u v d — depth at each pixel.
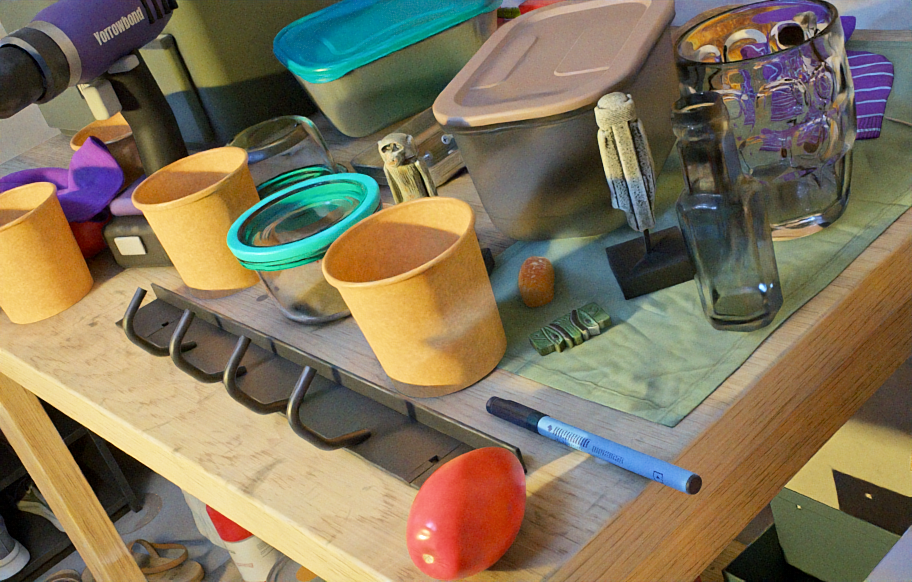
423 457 0.614
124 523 2.251
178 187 0.898
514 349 0.681
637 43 0.741
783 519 1.210
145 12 0.916
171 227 0.837
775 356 0.602
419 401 0.667
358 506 0.601
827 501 1.299
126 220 0.949
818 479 1.290
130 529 2.227
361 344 0.744
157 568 1.999
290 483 0.637
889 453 1.185
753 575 1.225
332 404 0.687
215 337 0.808
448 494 0.510
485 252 0.765
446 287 0.629
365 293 0.627
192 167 0.898
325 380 0.713
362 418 0.664
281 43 1.073
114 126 1.077
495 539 0.509
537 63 0.780
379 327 0.642
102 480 2.319
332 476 0.631
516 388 0.649
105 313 0.909
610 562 0.542
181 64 1.091
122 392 0.788
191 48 1.076
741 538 1.462
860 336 0.647
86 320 0.909
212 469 0.673
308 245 0.729
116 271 0.977
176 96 1.112
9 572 2.118
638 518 0.549
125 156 1.010
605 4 0.841
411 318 0.632
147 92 0.934
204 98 1.109
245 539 1.451
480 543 0.505
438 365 0.651
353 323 0.772
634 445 0.575
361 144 1.058
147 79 0.932
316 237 0.730
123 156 1.010
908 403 1.128
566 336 0.664
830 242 0.677
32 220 0.903
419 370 0.655
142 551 2.154
